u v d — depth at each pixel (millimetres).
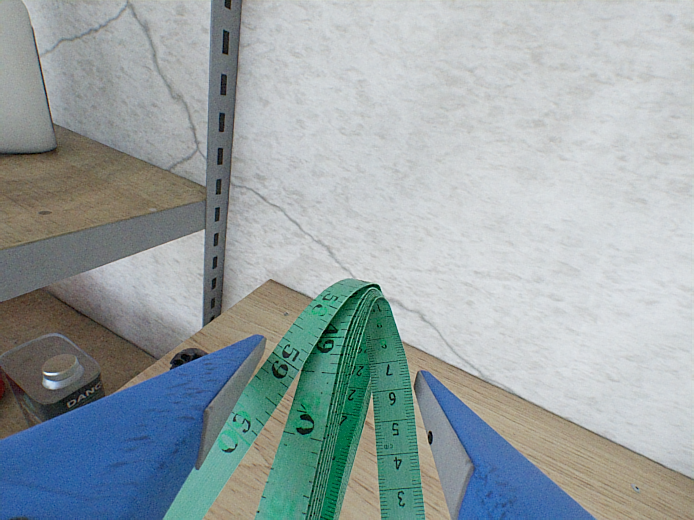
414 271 326
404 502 96
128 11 337
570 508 58
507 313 305
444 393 96
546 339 300
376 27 254
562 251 266
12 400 474
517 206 265
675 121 209
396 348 112
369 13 252
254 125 332
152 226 294
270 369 100
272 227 376
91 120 425
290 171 337
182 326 535
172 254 470
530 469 67
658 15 194
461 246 297
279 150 332
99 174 331
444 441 79
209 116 303
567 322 287
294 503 76
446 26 236
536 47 221
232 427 92
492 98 243
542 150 243
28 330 584
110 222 256
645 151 221
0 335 561
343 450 96
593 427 317
